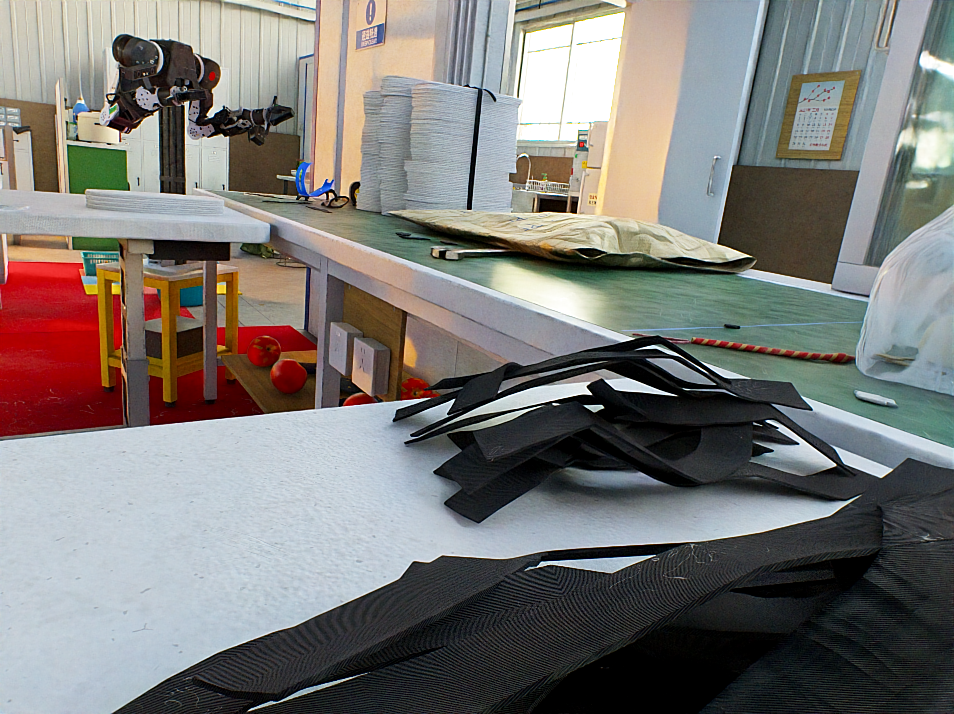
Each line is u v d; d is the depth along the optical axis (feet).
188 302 12.758
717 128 12.072
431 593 0.502
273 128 27.270
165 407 7.762
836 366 1.966
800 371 1.856
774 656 0.377
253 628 0.664
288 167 27.571
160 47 7.124
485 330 2.765
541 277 3.206
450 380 1.195
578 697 0.466
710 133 12.197
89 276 14.509
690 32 12.406
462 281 2.809
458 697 0.376
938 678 0.338
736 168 16.160
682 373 1.791
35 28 22.359
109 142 17.803
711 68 12.092
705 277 3.963
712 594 0.395
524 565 0.540
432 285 2.923
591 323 2.224
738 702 0.359
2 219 3.807
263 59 26.356
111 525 0.815
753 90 16.162
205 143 24.409
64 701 0.555
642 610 0.402
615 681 0.486
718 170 12.111
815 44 14.823
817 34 14.773
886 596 0.386
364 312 4.057
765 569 0.403
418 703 0.380
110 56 22.160
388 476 1.024
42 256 16.454
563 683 0.479
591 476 1.102
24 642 0.614
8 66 22.258
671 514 0.999
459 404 1.119
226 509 0.880
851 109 14.175
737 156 16.501
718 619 0.472
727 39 11.790
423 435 1.174
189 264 8.080
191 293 12.707
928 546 0.421
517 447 0.923
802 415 1.510
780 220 15.273
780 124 15.626
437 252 3.465
